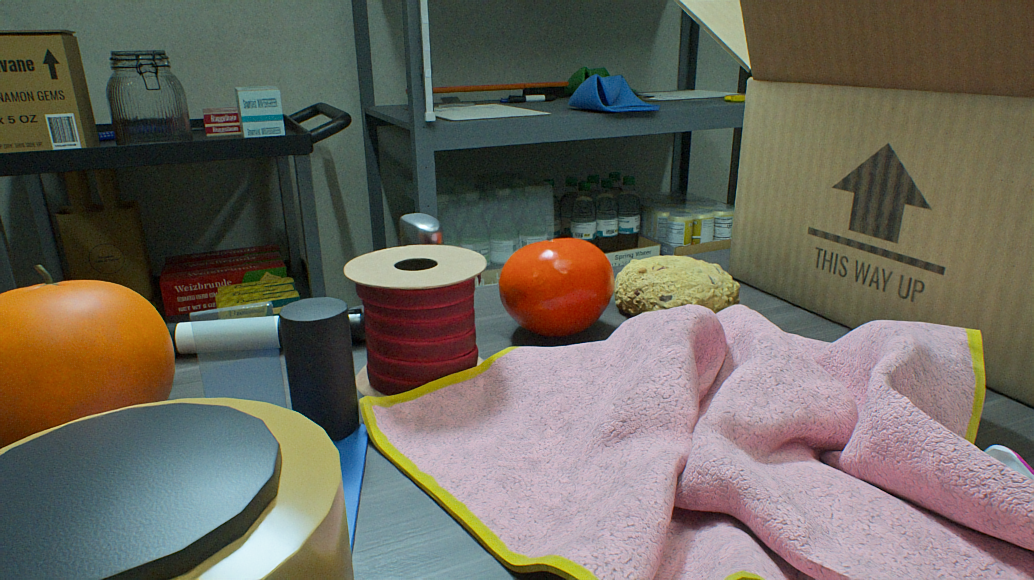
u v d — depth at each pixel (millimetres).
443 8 1747
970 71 296
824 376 260
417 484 254
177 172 1631
